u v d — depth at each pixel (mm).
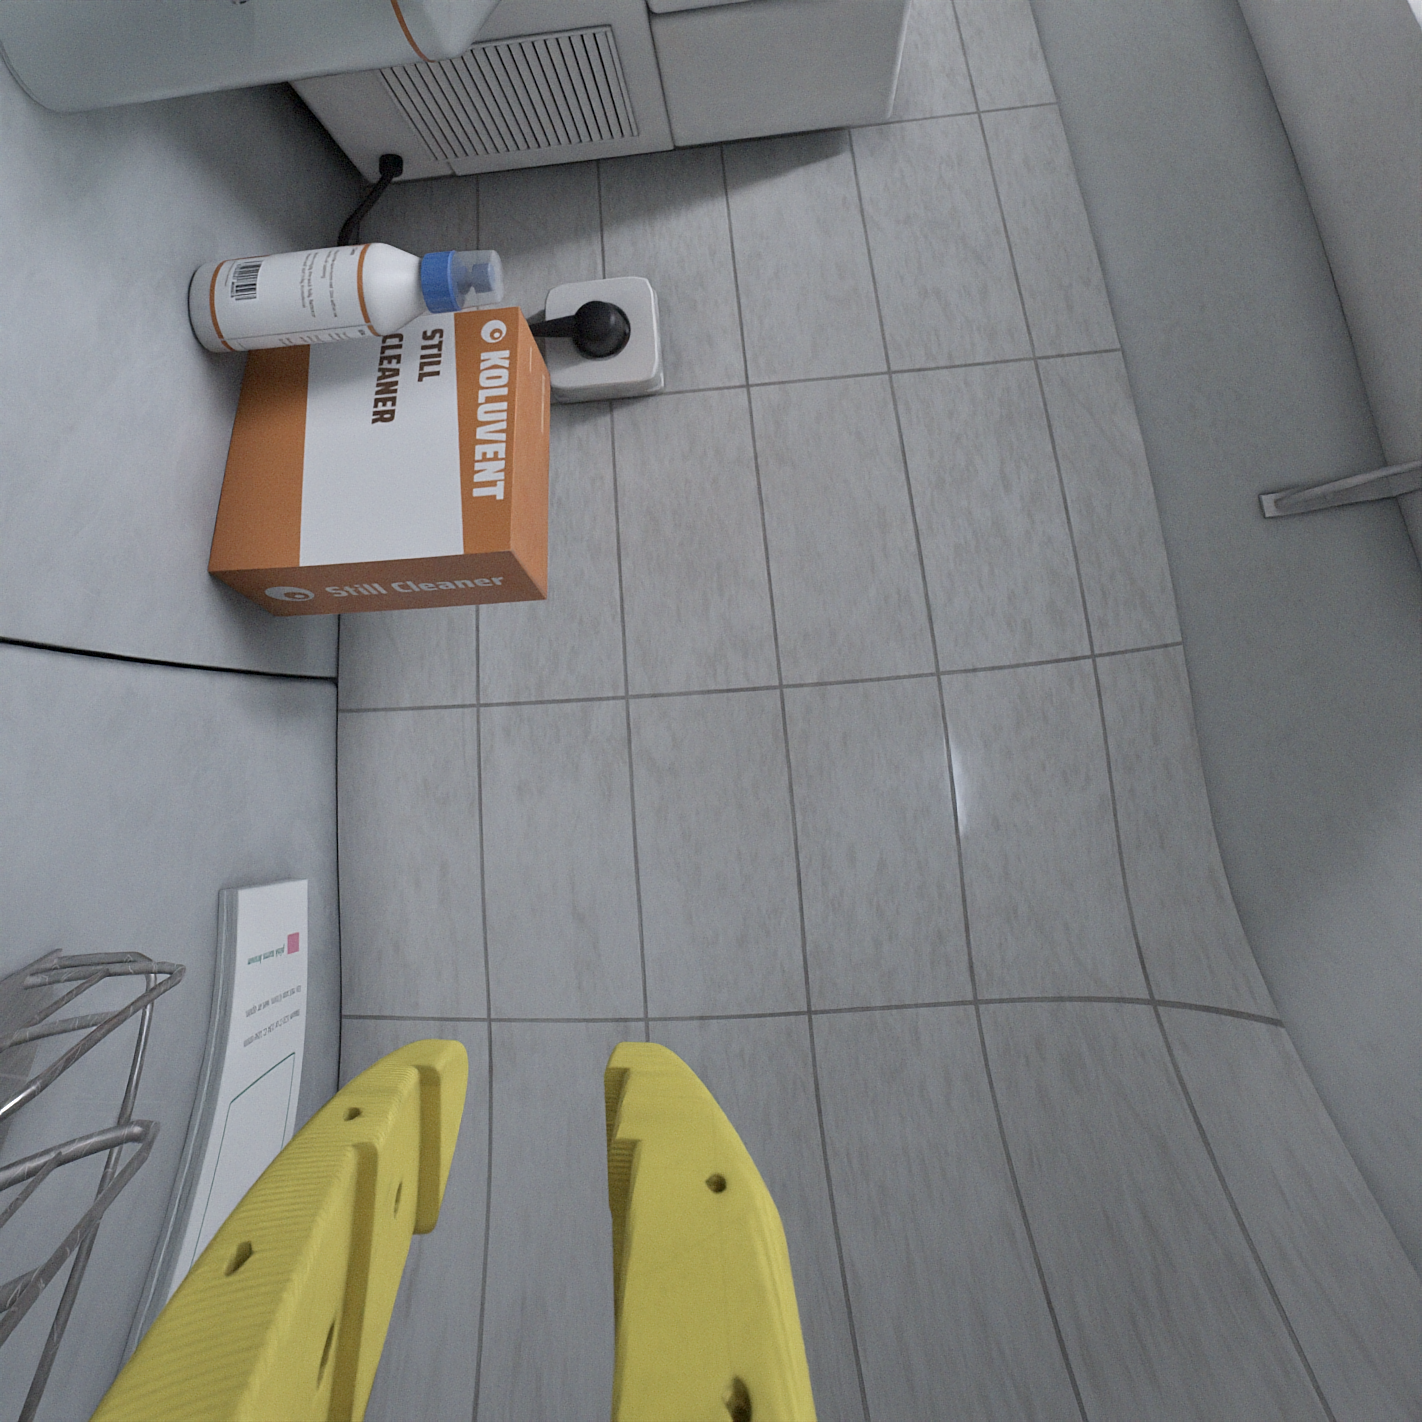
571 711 669
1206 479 674
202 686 527
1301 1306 524
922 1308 529
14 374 415
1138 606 643
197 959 470
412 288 560
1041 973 565
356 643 705
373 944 623
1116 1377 521
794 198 792
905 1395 524
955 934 581
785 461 713
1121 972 560
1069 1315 525
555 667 681
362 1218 80
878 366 731
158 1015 438
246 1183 485
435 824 651
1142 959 561
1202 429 687
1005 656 644
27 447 417
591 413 747
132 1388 72
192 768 502
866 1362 527
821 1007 575
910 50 829
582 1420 537
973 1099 548
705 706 658
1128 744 610
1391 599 622
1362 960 559
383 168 773
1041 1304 526
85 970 362
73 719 415
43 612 410
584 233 806
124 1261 432
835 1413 525
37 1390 344
